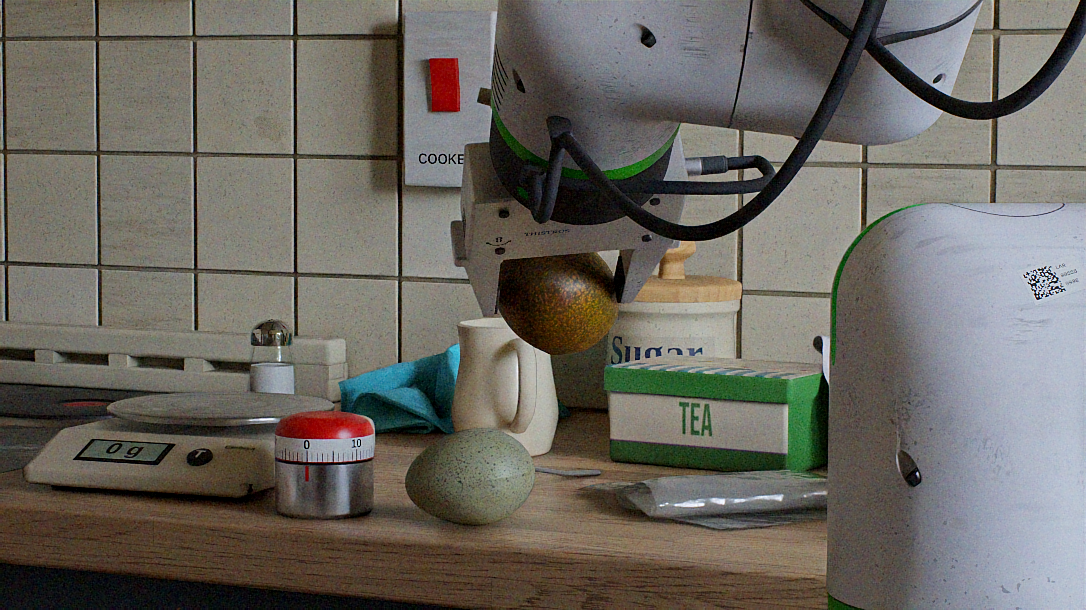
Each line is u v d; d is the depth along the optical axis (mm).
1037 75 989
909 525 976
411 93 2139
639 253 1512
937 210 1001
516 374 1844
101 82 2314
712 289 1959
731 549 1477
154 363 2296
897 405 977
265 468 1651
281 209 2242
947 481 967
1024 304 962
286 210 2240
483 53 2108
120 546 1599
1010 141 1960
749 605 1420
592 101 1259
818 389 1786
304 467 1571
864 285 991
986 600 965
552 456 1860
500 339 1841
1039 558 962
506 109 1315
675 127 1331
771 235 2050
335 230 2220
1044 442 959
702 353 1965
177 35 2276
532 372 1811
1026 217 996
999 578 963
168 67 2282
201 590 1621
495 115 1342
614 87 1246
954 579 968
